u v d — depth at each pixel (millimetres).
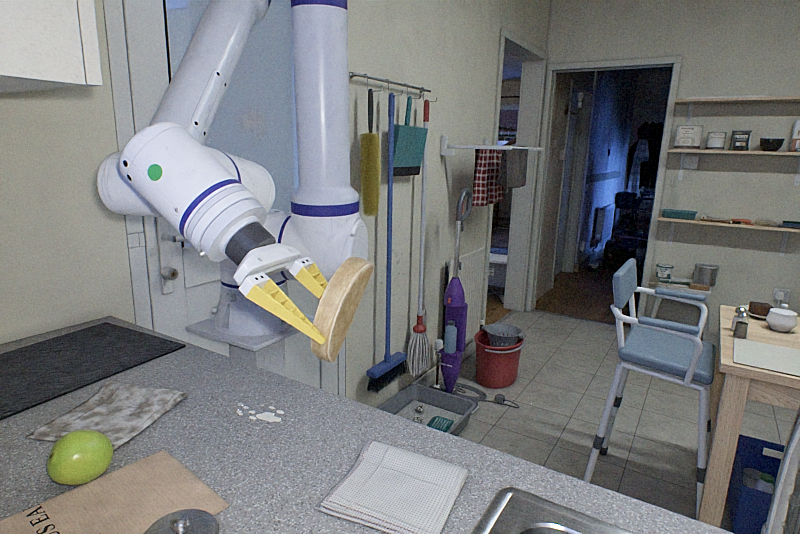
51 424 762
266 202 790
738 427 1496
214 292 1536
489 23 2912
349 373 2204
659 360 1730
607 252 5972
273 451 718
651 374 1745
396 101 2210
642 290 2073
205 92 844
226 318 1207
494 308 4363
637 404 2753
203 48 870
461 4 2590
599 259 6511
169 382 916
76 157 1140
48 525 565
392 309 2441
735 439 1506
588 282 5333
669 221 3625
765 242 3347
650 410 2693
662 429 2509
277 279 1201
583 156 5448
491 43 2976
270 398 868
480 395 2794
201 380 927
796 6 3050
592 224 6419
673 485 2085
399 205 2357
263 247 620
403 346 2591
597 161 6113
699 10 3306
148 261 1328
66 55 544
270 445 733
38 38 520
